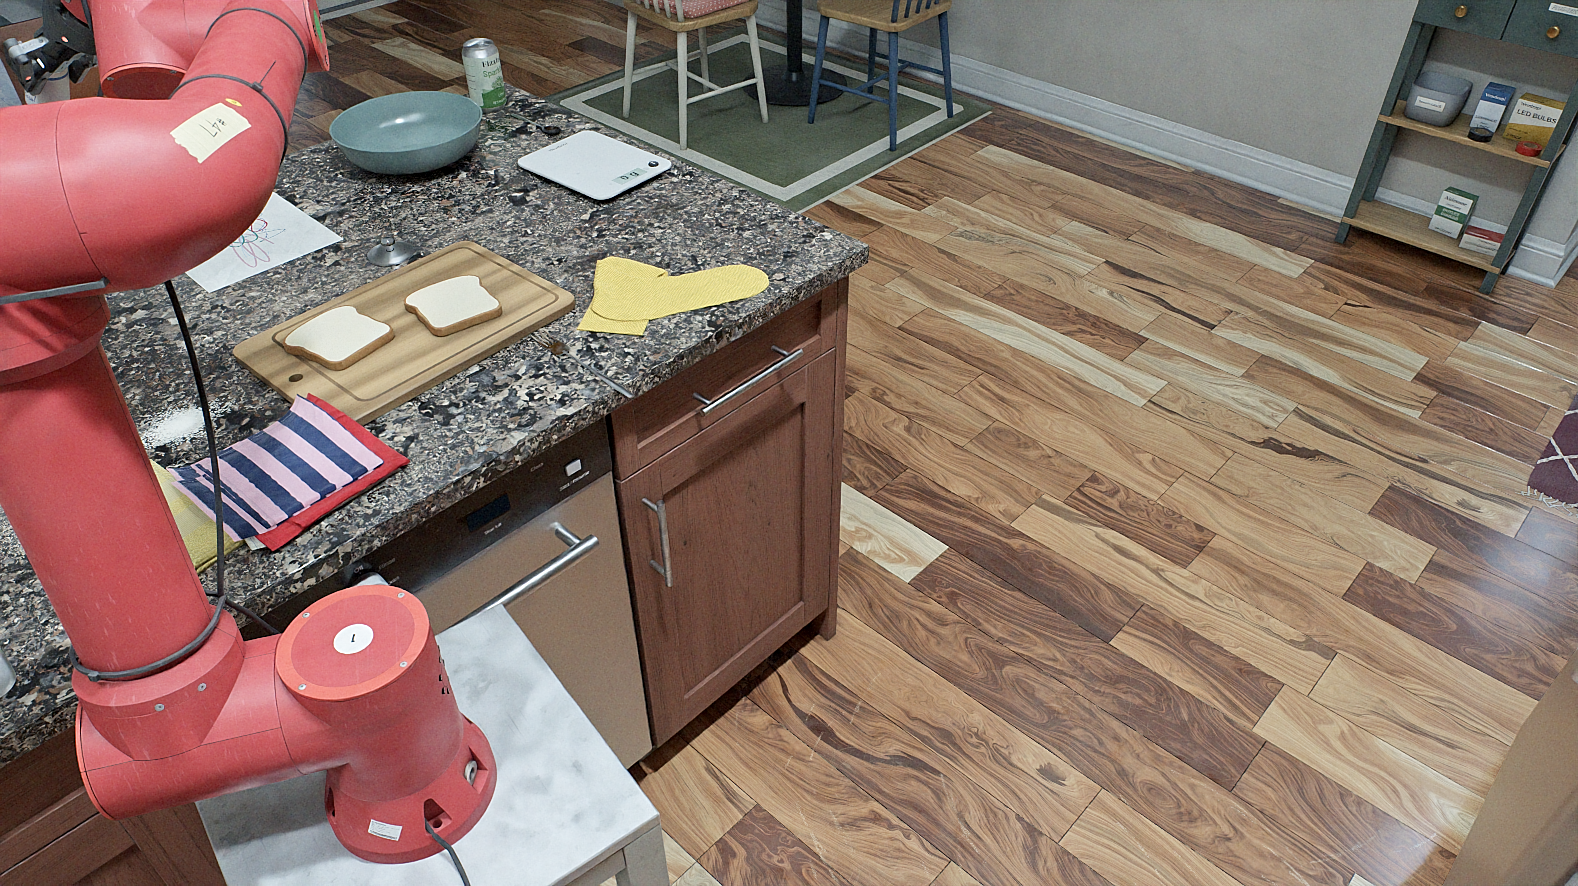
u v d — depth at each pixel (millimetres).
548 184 1791
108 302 1514
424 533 1260
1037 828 1889
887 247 3446
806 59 4692
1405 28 3233
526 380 1372
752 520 1802
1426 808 1917
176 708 785
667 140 4055
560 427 1316
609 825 960
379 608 877
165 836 1176
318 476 1212
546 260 1602
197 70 755
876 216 3604
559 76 4552
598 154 1838
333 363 1354
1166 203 3678
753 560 1863
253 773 830
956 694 2110
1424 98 3117
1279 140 3656
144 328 1464
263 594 1101
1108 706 2088
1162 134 3926
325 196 1760
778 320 1593
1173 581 2339
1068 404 2819
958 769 1981
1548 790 1303
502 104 2017
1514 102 3127
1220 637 2219
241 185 671
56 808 1061
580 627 1572
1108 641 2211
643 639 1704
